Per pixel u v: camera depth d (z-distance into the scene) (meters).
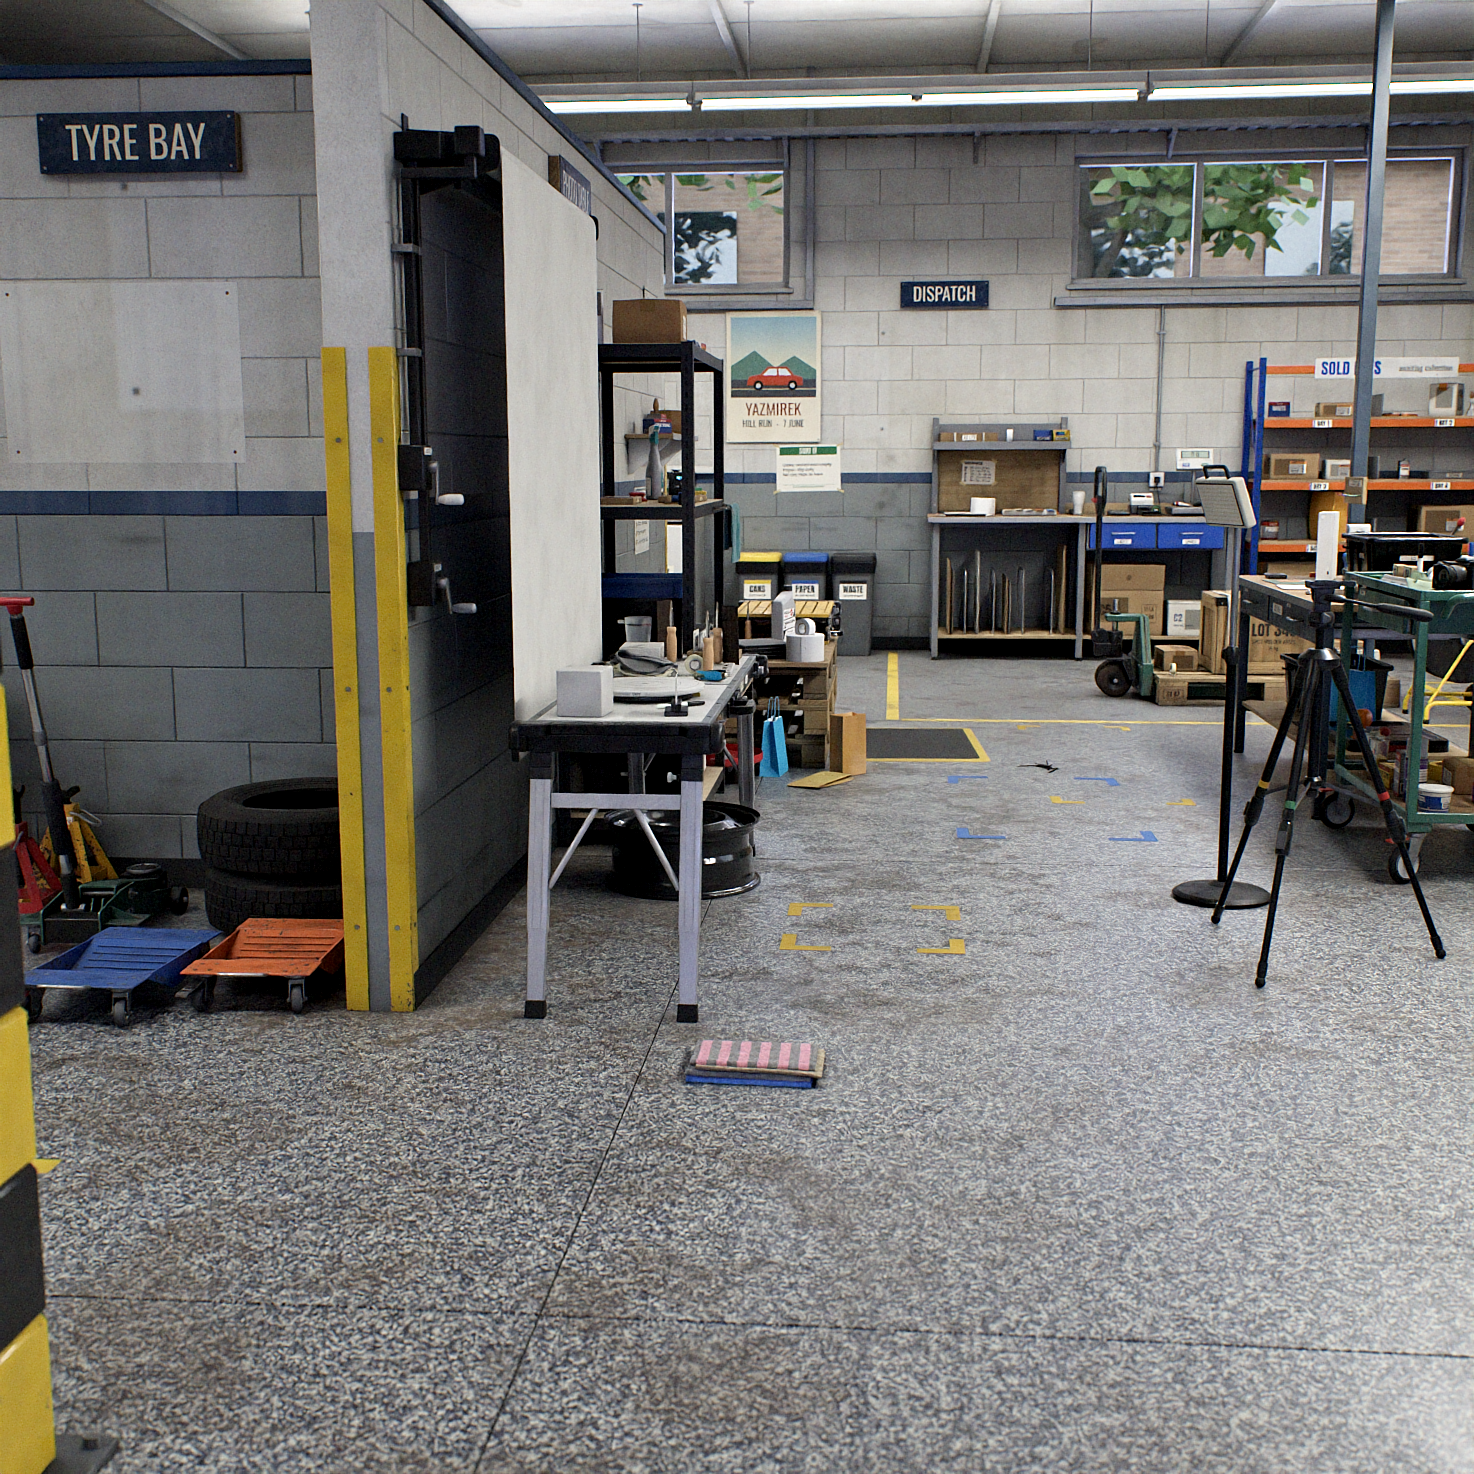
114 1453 2.235
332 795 5.027
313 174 4.810
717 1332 2.533
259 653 5.042
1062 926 4.721
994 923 4.753
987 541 11.404
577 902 4.989
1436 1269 2.729
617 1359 2.458
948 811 6.264
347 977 4.003
